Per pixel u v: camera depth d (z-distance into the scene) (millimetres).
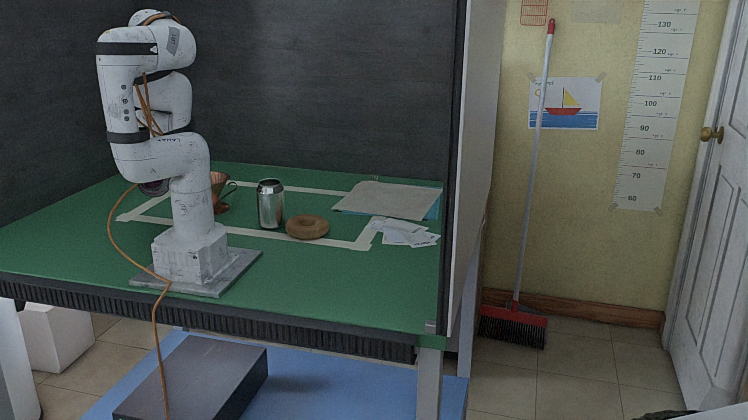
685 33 2260
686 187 2452
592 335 2637
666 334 2515
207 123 1955
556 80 2441
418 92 1742
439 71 1706
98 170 1775
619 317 2711
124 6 1814
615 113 2425
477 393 2266
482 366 2422
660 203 2500
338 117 1832
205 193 1185
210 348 1935
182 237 1198
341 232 1455
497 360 2461
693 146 2391
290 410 1828
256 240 1407
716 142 2165
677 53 2291
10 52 1438
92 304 1187
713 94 2204
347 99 1805
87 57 1686
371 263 1301
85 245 1374
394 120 1790
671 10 2246
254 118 1905
